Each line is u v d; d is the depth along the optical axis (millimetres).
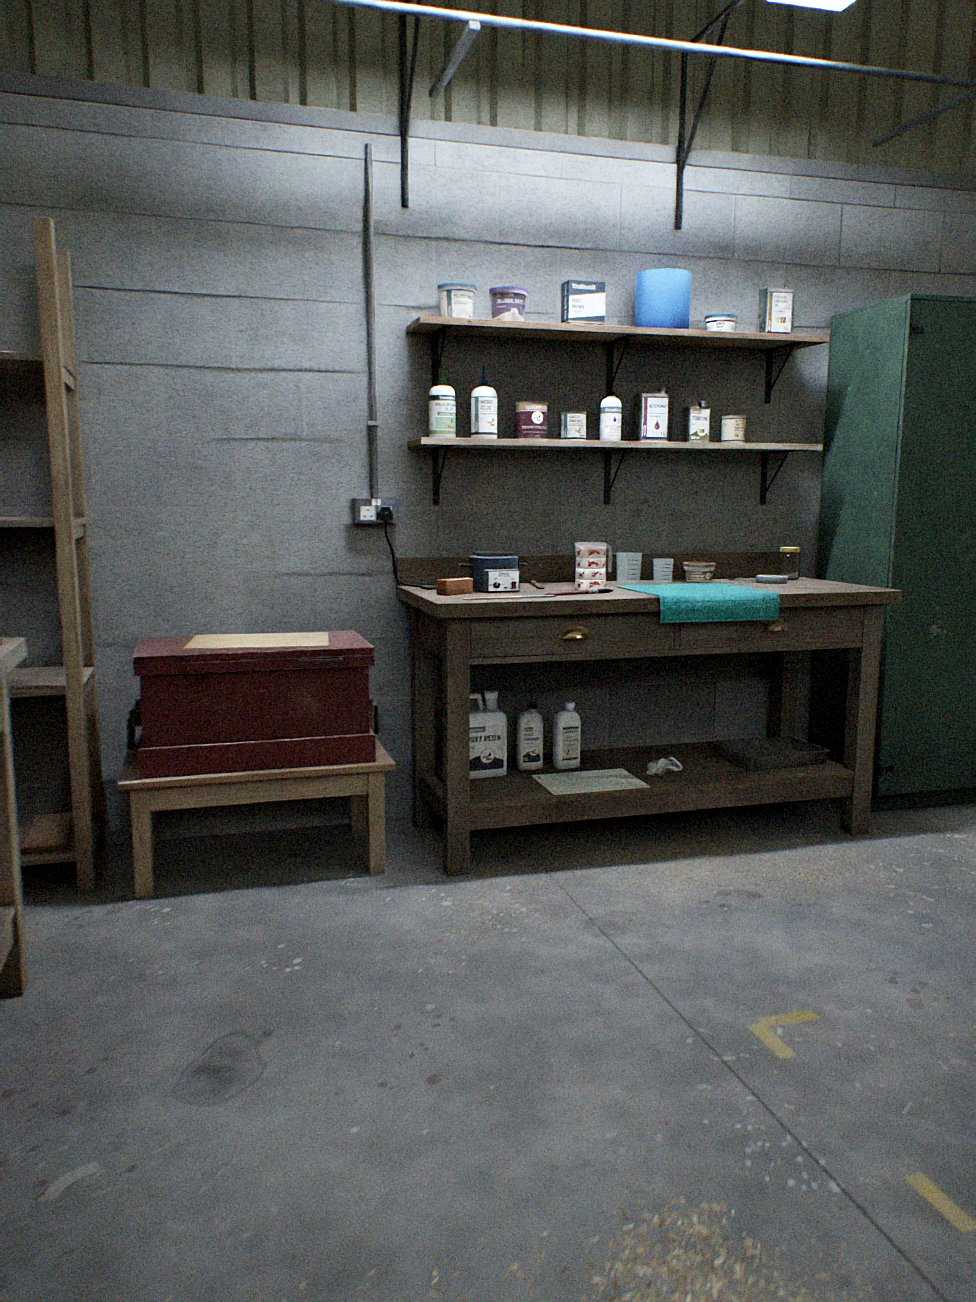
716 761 3641
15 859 2366
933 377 3528
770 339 3596
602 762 3622
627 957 2600
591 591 3243
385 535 3483
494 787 3308
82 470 3191
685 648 3271
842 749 3916
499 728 3402
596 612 3104
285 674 3007
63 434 2817
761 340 3610
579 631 3123
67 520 2853
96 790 3346
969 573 3693
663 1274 1552
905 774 3749
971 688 3773
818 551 4012
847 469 3816
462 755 3095
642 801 3305
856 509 3774
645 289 3512
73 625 2898
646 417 3587
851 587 3503
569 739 3513
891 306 3549
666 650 3239
